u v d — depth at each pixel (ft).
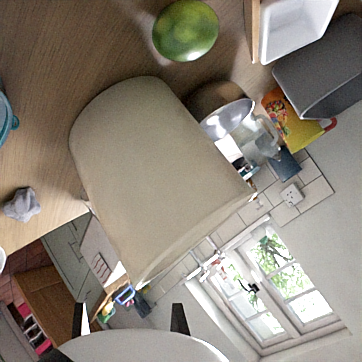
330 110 1.995
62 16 0.284
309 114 1.587
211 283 6.526
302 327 6.310
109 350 0.203
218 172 0.777
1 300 5.320
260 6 0.584
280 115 1.688
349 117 3.756
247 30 0.769
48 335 5.596
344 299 5.133
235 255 5.845
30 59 0.303
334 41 1.131
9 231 0.682
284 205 4.617
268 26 0.658
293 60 1.221
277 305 6.172
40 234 0.927
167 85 0.799
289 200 4.423
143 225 0.662
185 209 0.689
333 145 4.005
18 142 0.453
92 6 0.320
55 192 0.813
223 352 6.900
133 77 0.654
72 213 1.077
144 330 0.248
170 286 6.355
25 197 0.613
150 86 0.692
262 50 0.798
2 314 5.276
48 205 0.831
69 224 3.793
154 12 0.472
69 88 0.478
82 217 3.563
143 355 0.217
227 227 5.114
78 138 0.615
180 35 0.487
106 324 8.632
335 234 4.630
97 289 4.299
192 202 0.698
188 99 0.997
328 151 4.066
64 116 0.549
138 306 6.827
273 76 1.435
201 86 1.013
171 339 0.256
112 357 0.199
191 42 0.517
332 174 4.208
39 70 0.347
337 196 4.342
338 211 4.445
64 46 0.353
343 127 3.846
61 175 0.768
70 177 0.834
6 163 0.461
